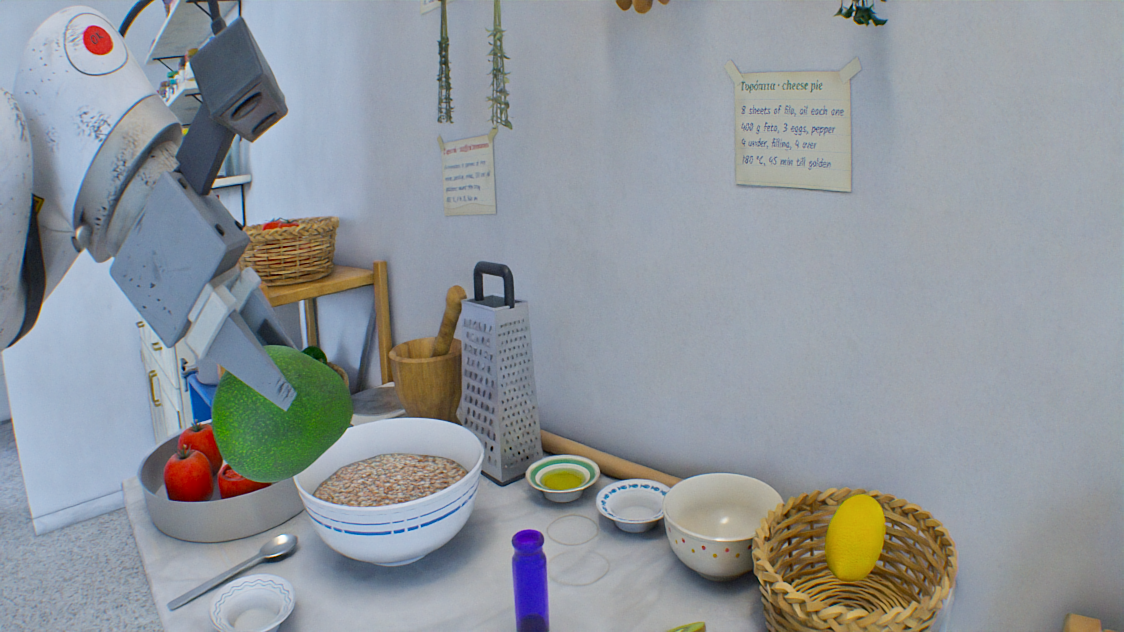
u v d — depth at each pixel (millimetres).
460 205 1105
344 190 1423
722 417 785
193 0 1753
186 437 852
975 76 502
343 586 657
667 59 769
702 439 812
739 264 740
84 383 2354
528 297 1013
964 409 557
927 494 596
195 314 260
